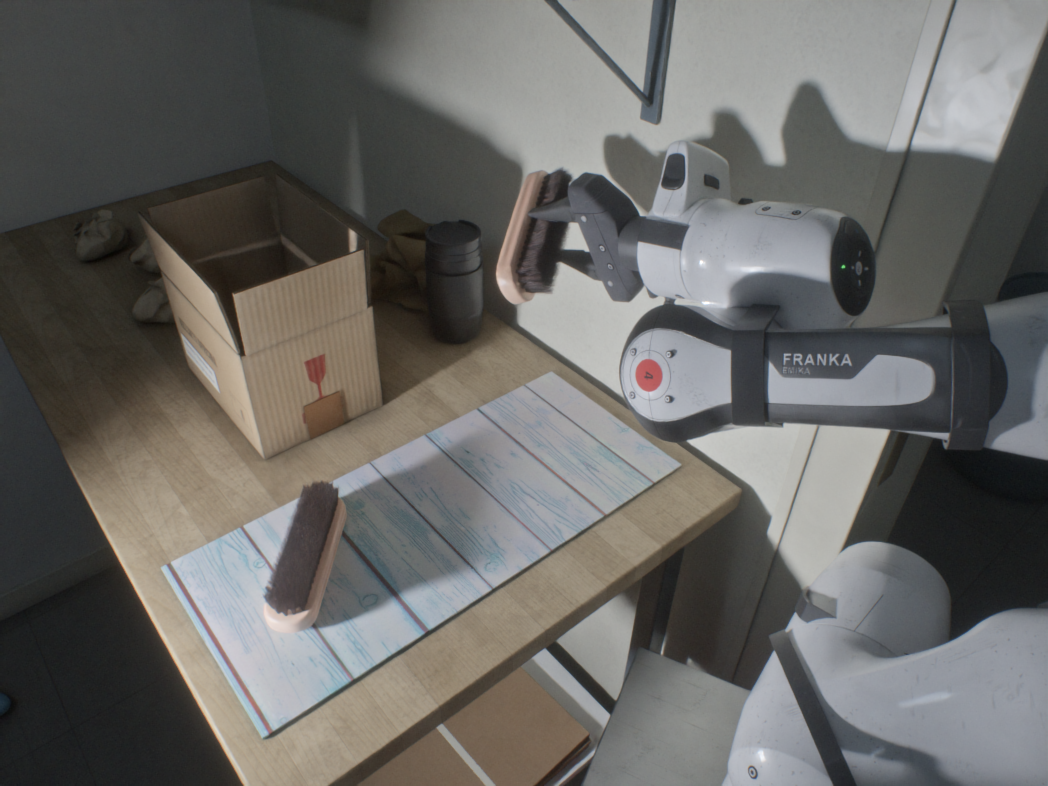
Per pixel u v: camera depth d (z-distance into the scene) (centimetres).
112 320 118.0
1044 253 216.7
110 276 127.9
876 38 62.9
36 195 141.3
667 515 90.0
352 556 83.9
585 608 80.8
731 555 102.3
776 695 53.3
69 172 143.0
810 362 49.7
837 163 69.9
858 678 50.9
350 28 124.4
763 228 58.9
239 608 78.4
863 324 72.4
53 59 132.6
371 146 133.9
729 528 100.5
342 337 93.7
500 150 106.9
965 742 46.7
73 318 118.2
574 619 80.4
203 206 100.0
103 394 104.4
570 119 94.0
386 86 122.9
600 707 138.2
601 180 71.4
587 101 90.7
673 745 88.6
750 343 51.8
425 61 112.2
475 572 82.6
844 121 67.8
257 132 162.7
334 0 124.9
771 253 58.0
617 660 137.1
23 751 154.1
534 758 127.0
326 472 94.1
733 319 57.8
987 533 205.4
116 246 132.1
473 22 100.8
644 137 86.2
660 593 104.1
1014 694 45.4
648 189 88.7
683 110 80.7
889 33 62.0
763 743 50.9
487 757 127.0
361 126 133.9
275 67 151.1
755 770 50.7
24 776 150.2
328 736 68.6
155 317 115.7
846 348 48.3
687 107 80.2
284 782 65.4
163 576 81.5
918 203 64.1
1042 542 203.3
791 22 68.0
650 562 86.0
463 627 77.7
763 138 74.7
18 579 176.6
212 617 77.4
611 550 85.8
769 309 58.2
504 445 98.0
